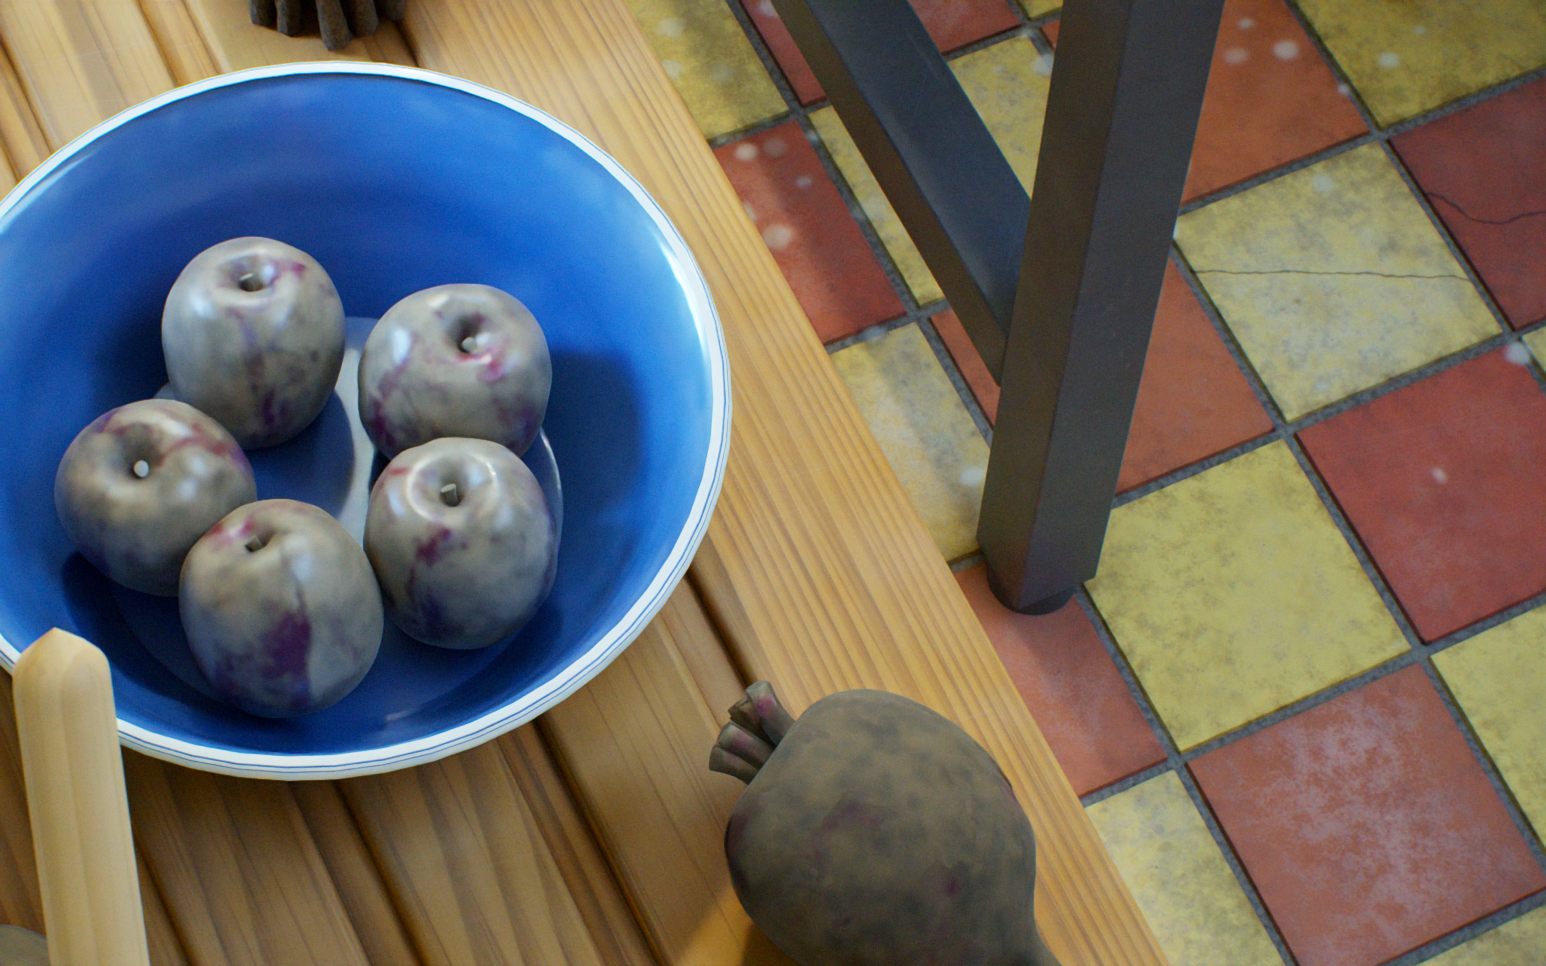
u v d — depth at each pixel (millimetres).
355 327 1001
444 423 939
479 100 964
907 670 954
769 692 890
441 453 924
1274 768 1932
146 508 918
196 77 1053
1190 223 2098
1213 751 1937
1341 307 2070
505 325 942
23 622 911
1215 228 2096
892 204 1890
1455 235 2093
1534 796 1922
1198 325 2064
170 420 926
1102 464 1846
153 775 941
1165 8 1495
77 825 370
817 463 984
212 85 965
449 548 911
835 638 959
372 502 925
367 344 952
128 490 921
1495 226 2096
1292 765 1932
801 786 870
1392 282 2078
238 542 913
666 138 1035
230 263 954
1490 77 2148
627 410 961
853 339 2065
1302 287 2076
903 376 2049
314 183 986
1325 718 1946
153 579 935
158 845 932
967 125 1857
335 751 914
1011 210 1832
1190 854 1909
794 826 868
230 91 967
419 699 947
